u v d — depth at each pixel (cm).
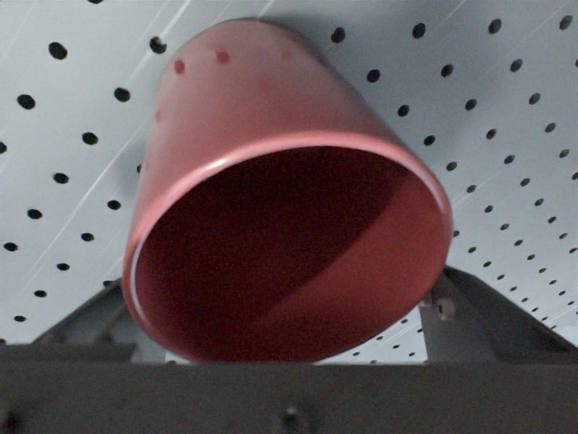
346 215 14.8
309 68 10.1
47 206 17.5
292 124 7.1
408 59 16.5
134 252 7.6
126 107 15.5
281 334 12.4
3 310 20.9
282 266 14.8
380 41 15.8
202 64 11.1
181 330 10.6
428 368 5.3
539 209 24.5
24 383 5.3
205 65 10.9
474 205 23.0
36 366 5.5
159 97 12.3
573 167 22.7
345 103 8.5
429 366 5.3
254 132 7.0
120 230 19.1
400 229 11.7
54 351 6.0
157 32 14.0
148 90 15.2
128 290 8.3
